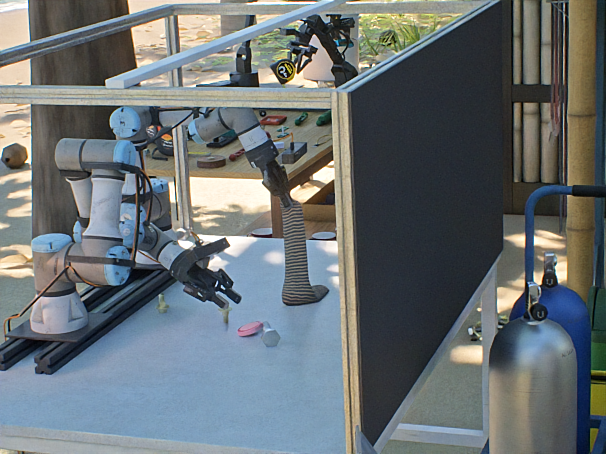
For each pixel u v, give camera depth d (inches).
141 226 122.60
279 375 112.70
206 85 238.05
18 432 105.14
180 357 117.79
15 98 97.13
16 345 117.98
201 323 126.16
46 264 118.76
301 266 130.20
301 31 198.35
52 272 118.83
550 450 111.06
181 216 154.62
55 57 241.57
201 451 100.47
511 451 111.73
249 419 104.17
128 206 133.07
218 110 128.75
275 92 90.88
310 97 90.26
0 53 115.15
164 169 182.00
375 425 98.67
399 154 101.80
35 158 250.32
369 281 95.45
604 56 178.29
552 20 177.78
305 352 117.63
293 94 90.52
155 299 133.66
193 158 187.88
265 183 127.84
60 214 248.22
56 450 104.99
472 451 166.08
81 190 121.68
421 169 108.59
